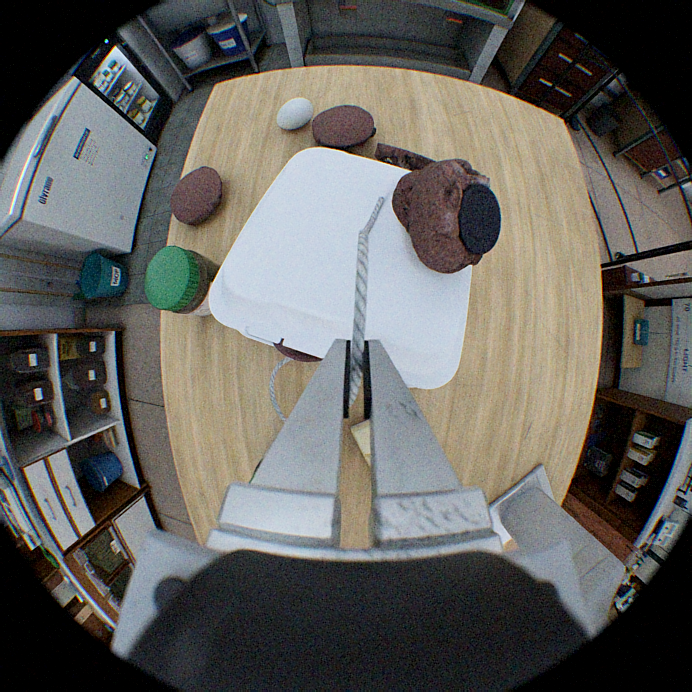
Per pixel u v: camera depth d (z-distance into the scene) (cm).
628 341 85.0
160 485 123.7
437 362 16.5
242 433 28.5
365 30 88.4
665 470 50.2
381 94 24.7
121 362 116.3
